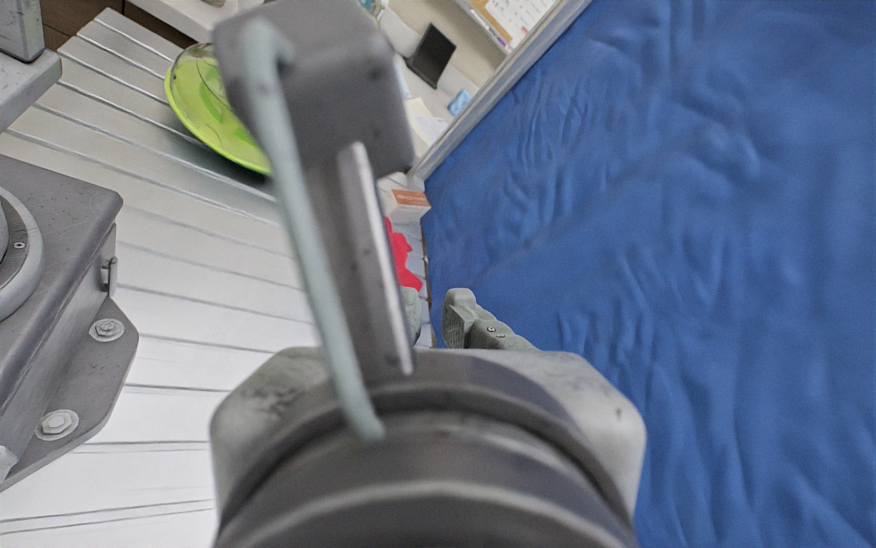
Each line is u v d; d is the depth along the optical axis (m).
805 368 0.295
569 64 0.649
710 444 0.331
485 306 0.634
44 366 0.230
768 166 0.361
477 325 0.153
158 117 0.553
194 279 0.469
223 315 0.471
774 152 0.359
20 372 0.194
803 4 0.376
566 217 0.551
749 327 0.336
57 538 0.294
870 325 0.276
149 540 0.328
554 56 0.696
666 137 0.461
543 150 0.635
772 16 0.396
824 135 0.333
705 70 0.439
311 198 0.052
